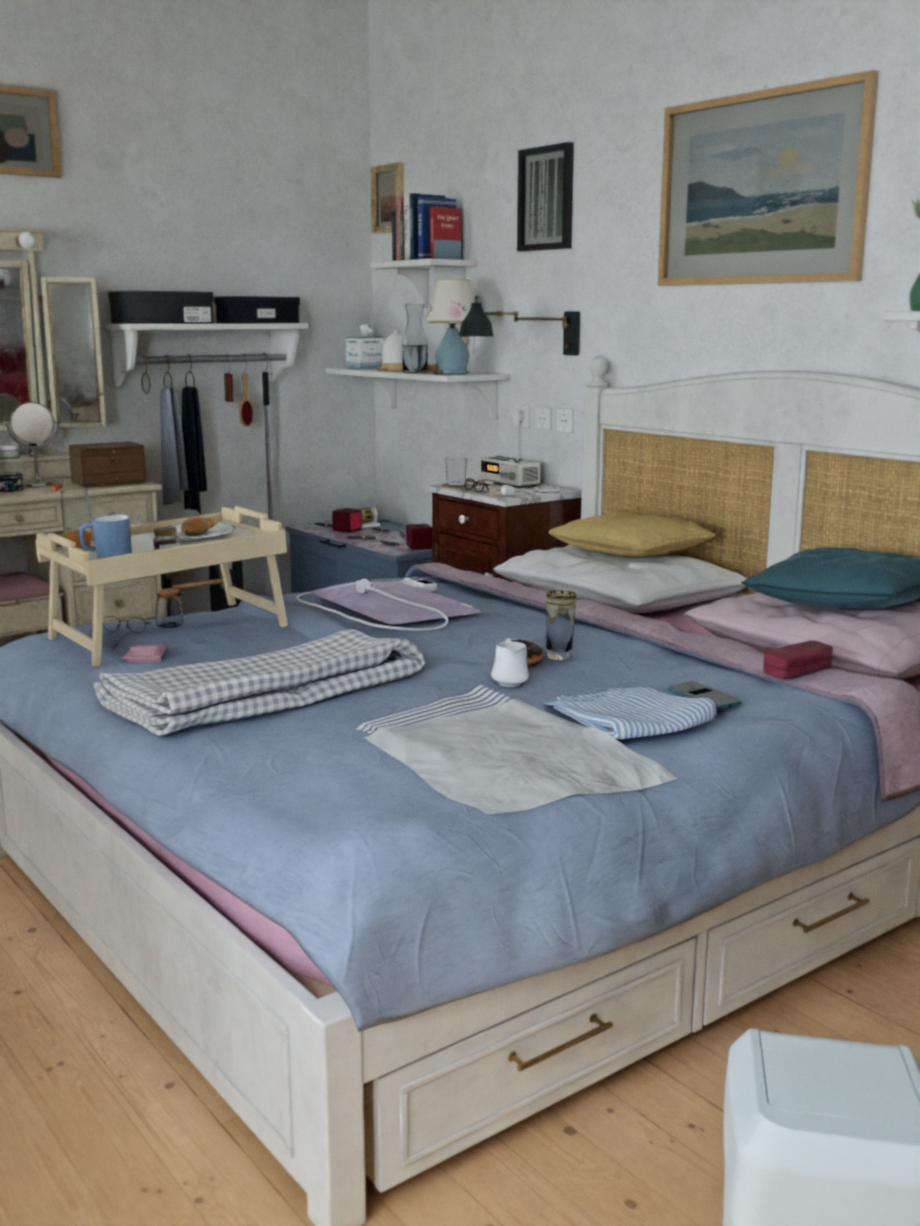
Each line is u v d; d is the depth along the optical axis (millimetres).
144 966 2257
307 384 4932
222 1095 2033
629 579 3331
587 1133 1992
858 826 2317
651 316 3798
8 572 4343
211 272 4584
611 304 3931
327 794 1986
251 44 4501
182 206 4464
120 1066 2169
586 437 3992
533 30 4033
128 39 4227
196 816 1995
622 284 3878
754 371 3433
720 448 3572
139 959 2274
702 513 3667
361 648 2663
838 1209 1277
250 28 4487
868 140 3082
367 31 4780
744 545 3554
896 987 2424
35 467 4092
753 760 2164
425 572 3604
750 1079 1414
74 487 4057
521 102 4132
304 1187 1816
